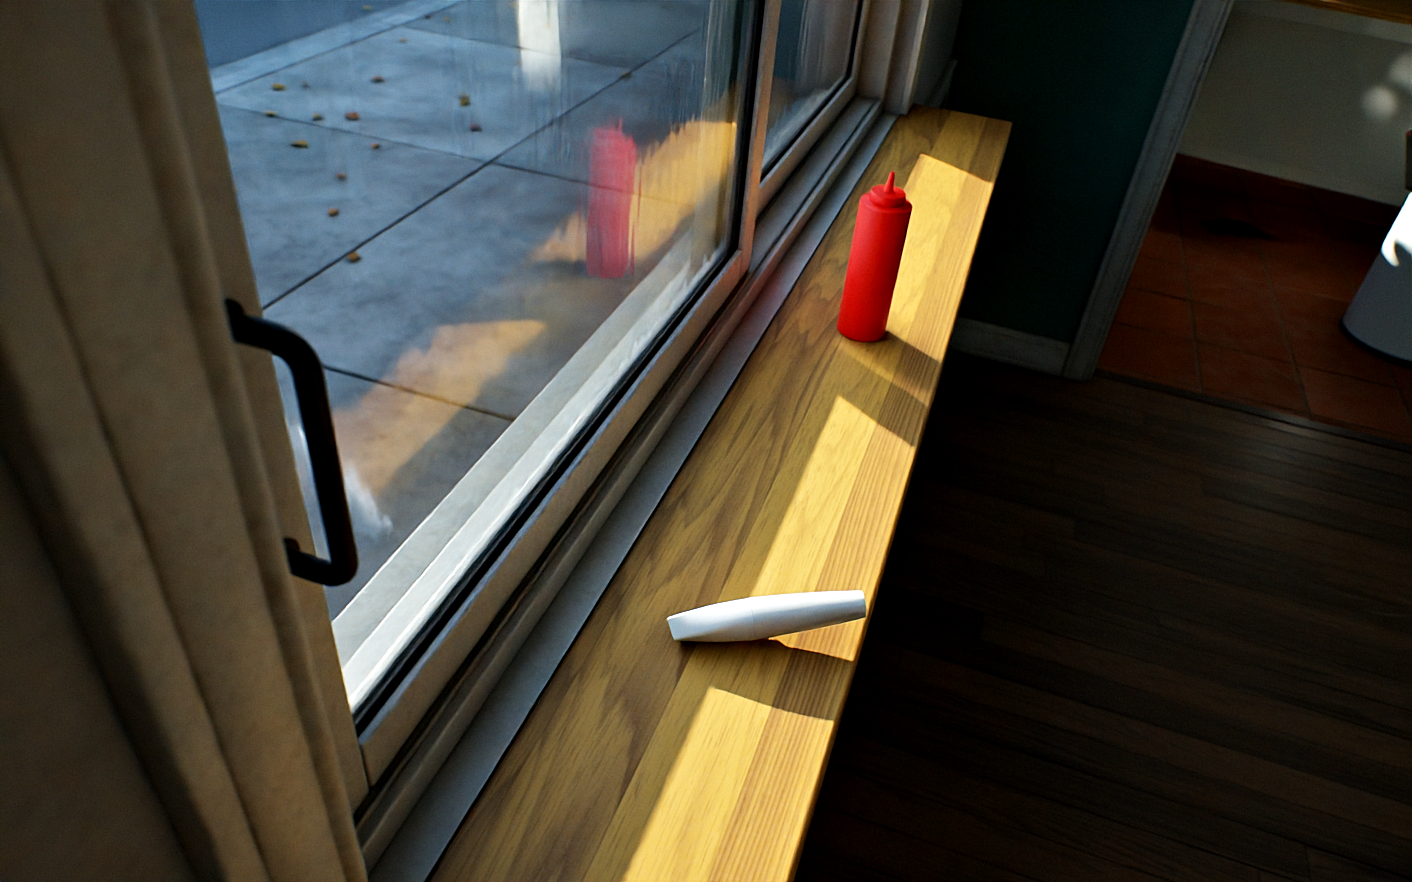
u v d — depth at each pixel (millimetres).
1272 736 1877
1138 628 2080
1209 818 1719
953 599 2105
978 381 2829
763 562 789
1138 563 2249
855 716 1834
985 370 2882
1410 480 2614
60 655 263
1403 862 1681
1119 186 2550
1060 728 1851
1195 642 2061
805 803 616
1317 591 2223
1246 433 2730
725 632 698
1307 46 3697
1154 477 2524
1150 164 2482
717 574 773
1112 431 2679
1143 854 1652
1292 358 3111
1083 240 2660
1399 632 2138
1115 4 2321
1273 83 3812
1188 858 1653
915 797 1705
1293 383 2979
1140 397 2835
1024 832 1667
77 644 268
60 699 267
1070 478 2490
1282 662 2036
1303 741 1874
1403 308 3069
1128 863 1636
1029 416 2704
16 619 246
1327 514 2460
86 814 288
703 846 587
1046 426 2671
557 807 599
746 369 1019
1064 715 1876
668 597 749
